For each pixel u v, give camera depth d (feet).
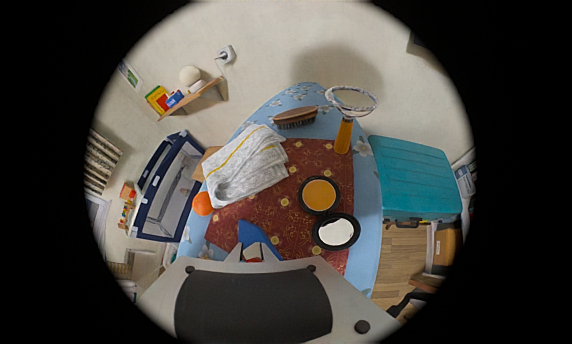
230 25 0.752
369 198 0.510
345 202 0.526
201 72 1.444
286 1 0.465
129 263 1.750
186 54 1.073
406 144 1.209
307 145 0.757
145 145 3.012
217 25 0.726
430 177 0.881
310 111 0.759
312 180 0.581
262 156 0.694
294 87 1.331
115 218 1.791
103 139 1.197
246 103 2.035
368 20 0.421
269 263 0.216
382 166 1.186
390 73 0.844
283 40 0.940
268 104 1.213
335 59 1.012
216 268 0.171
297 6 0.509
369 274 0.337
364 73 1.024
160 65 1.143
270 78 1.498
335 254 0.424
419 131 1.270
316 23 0.662
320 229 0.463
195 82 1.279
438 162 0.897
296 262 0.223
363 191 0.537
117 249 1.546
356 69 1.024
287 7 0.534
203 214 0.617
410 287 1.264
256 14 0.633
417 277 1.317
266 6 0.535
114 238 1.563
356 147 0.674
